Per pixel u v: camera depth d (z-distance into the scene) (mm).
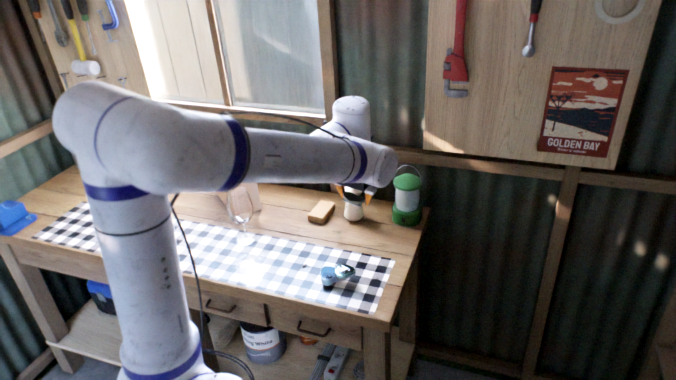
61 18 1988
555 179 1643
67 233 1839
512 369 2158
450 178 1830
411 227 1751
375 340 1492
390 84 1720
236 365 2090
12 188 2138
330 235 1738
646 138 1525
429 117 1667
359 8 1626
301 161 924
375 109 1801
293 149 907
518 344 2144
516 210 1814
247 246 1709
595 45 1385
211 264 1638
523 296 2005
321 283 1529
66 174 2237
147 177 690
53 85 2230
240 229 1799
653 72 1434
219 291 1580
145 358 973
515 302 2017
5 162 2090
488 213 1849
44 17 2016
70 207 1995
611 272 1796
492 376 2237
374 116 1815
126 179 722
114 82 2066
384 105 1768
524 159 1627
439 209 1922
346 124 1287
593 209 1710
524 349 2129
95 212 833
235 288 1543
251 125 2021
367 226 1771
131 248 855
